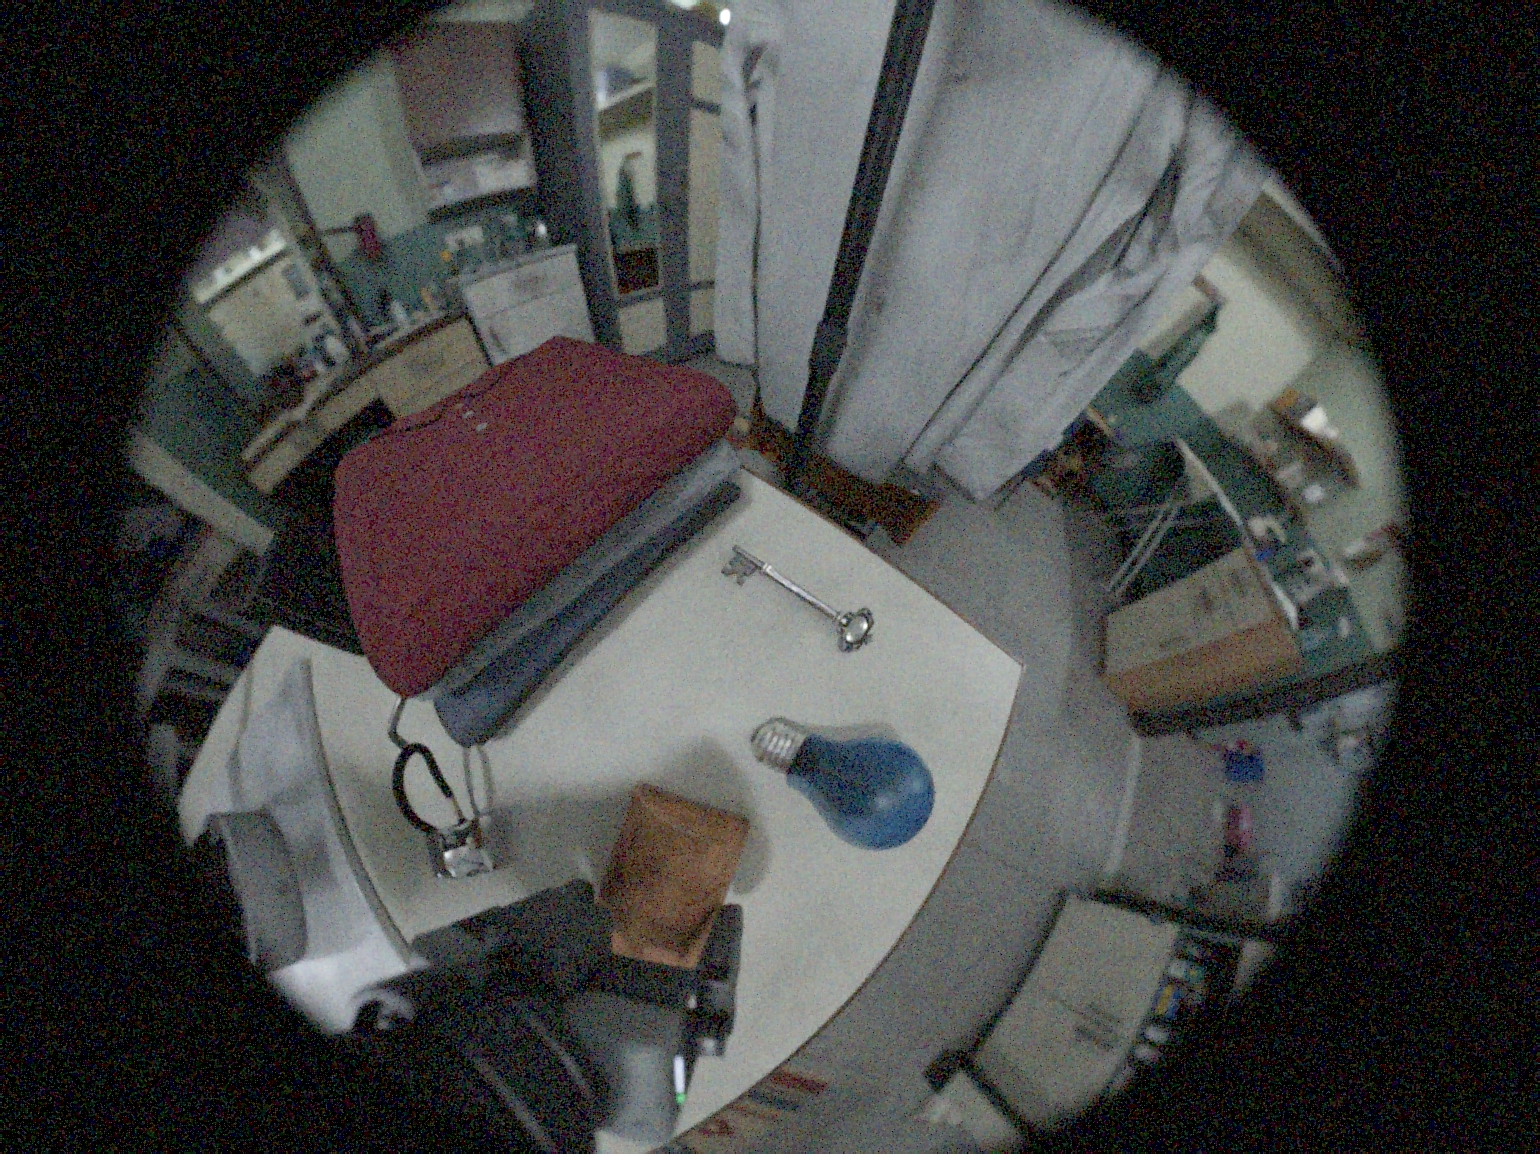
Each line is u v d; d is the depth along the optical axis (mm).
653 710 160
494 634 109
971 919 479
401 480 117
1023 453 235
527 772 128
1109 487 1538
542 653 132
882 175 104
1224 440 664
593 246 804
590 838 116
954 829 133
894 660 190
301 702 82
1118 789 665
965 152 94
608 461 139
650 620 187
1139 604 871
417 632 75
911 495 554
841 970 85
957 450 288
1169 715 643
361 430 695
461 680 97
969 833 644
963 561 1184
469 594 89
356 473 106
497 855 85
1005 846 608
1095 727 824
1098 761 744
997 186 99
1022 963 341
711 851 89
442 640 79
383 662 65
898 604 212
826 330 221
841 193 169
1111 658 905
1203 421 741
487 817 94
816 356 246
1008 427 232
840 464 421
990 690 183
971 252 154
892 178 138
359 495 97
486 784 117
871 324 268
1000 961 367
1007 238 121
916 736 165
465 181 386
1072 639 1043
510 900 83
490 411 171
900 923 101
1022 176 79
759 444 723
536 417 167
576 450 150
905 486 410
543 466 143
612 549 143
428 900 63
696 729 157
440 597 83
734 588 205
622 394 173
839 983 79
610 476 133
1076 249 96
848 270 172
